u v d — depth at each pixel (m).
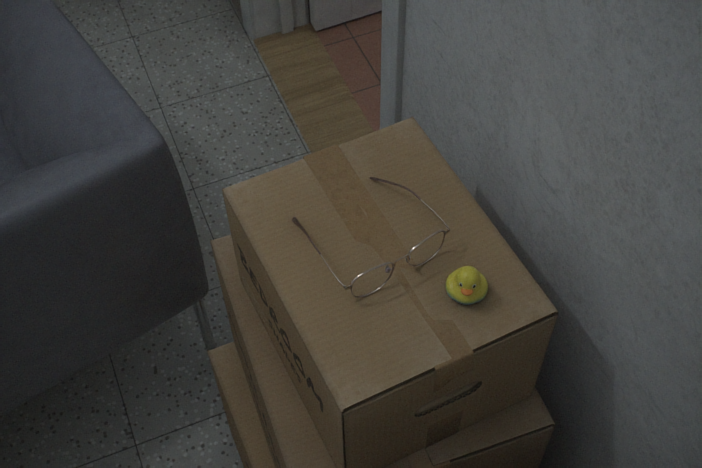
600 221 1.005
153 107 2.390
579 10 0.905
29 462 1.817
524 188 1.167
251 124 2.347
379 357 0.974
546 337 1.040
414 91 1.444
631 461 1.129
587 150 0.981
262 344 1.225
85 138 1.400
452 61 1.256
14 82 1.515
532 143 1.102
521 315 1.002
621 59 0.863
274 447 1.253
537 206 1.147
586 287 1.091
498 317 1.001
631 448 1.117
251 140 2.314
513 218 1.232
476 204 1.095
